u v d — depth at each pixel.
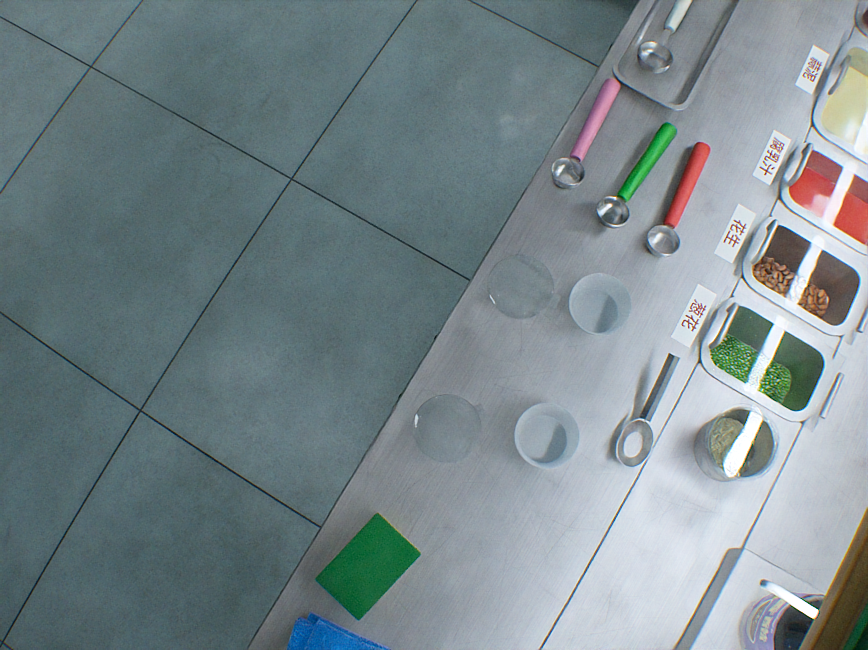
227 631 1.805
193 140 2.072
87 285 1.987
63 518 1.859
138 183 2.047
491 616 0.999
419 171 2.052
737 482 1.035
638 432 1.048
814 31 1.184
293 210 2.029
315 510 1.869
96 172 2.054
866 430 1.048
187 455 1.895
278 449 1.900
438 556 1.015
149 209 2.031
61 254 2.005
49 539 1.847
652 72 1.143
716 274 1.097
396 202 2.034
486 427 1.051
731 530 1.021
